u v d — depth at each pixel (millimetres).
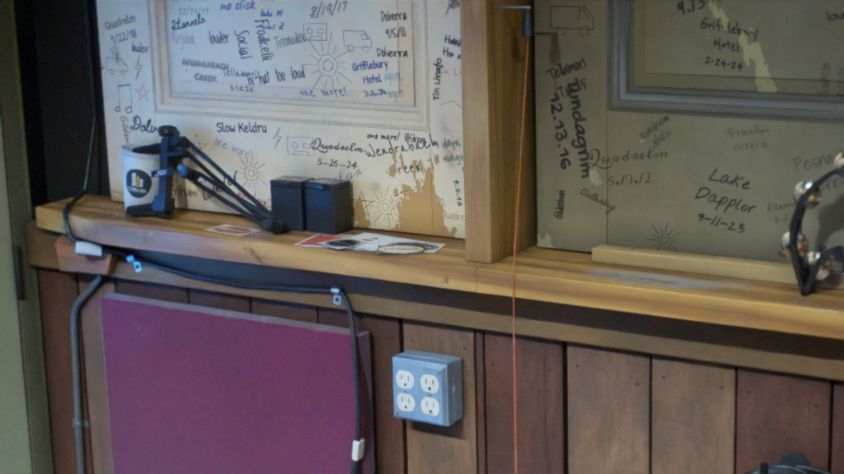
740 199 2286
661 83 2327
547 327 2423
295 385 2674
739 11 2234
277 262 2569
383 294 2573
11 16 2905
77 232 2827
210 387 2777
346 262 2499
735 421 2320
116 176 2920
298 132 2680
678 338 2310
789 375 2254
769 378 2271
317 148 2666
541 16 2395
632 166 2366
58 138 3042
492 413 2537
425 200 2573
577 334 2398
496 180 2380
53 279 3000
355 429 2626
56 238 2941
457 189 2536
